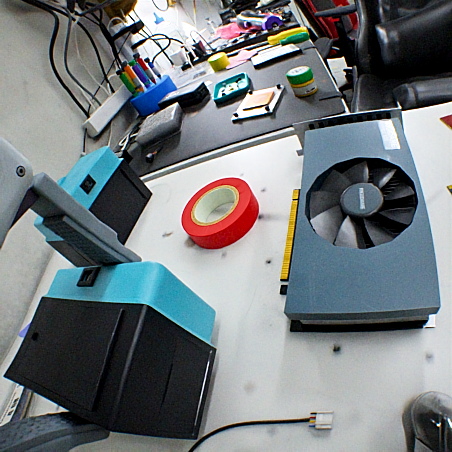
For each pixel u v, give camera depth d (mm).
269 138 328
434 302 107
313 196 188
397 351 129
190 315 157
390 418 109
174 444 145
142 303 126
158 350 125
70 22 401
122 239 311
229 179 269
